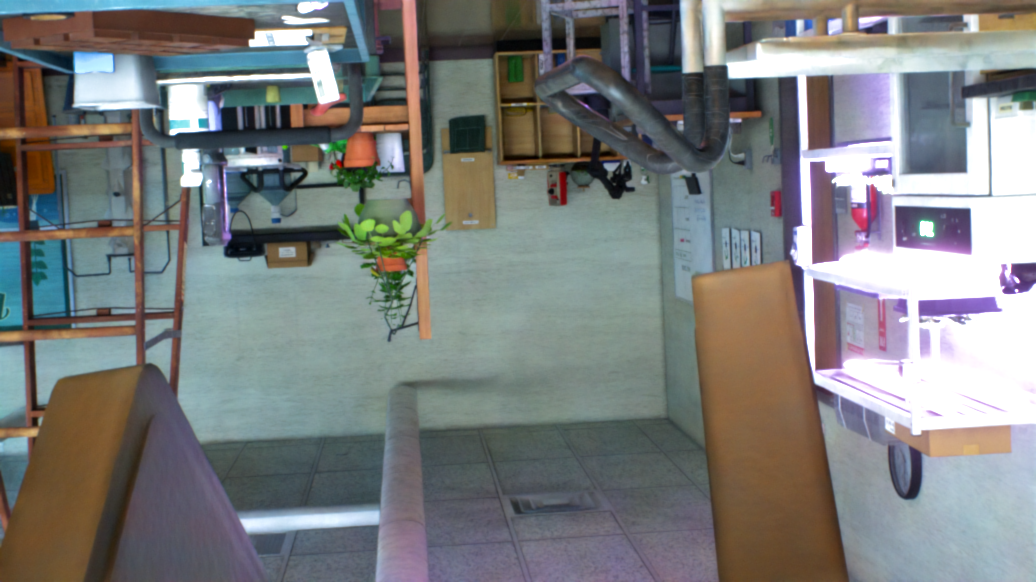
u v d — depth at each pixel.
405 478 8.166
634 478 10.051
